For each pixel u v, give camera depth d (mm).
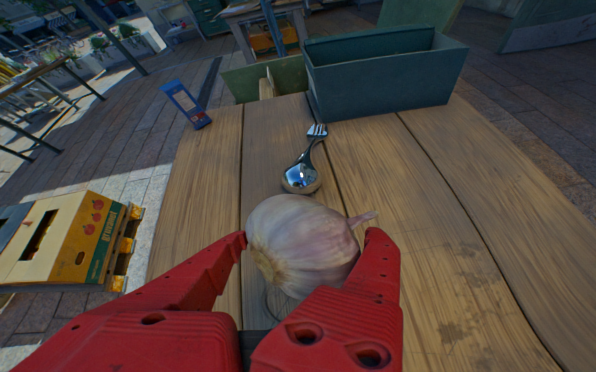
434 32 281
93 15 2101
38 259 717
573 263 164
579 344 133
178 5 3315
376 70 263
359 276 60
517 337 142
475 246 196
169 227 279
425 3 349
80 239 822
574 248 171
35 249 889
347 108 323
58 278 686
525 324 146
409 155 281
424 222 223
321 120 358
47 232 801
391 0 446
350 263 78
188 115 371
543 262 171
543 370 128
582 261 163
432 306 172
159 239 269
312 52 302
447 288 179
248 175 310
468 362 139
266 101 427
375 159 287
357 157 295
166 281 61
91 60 3810
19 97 2868
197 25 3352
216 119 420
